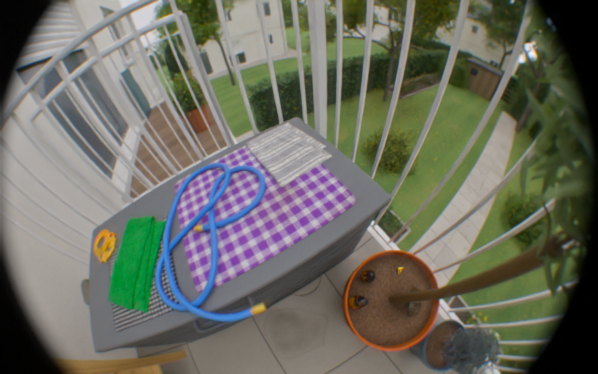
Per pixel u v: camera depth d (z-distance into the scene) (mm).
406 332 380
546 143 60
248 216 411
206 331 263
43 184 241
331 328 619
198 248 368
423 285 460
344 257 769
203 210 393
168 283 317
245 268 335
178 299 272
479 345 207
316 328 627
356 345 555
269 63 491
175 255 362
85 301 387
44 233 345
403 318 411
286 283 463
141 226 398
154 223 407
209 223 376
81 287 411
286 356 557
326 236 364
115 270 309
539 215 152
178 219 425
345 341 574
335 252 514
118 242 388
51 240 376
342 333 598
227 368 518
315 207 407
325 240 359
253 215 411
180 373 475
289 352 568
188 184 497
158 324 256
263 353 569
